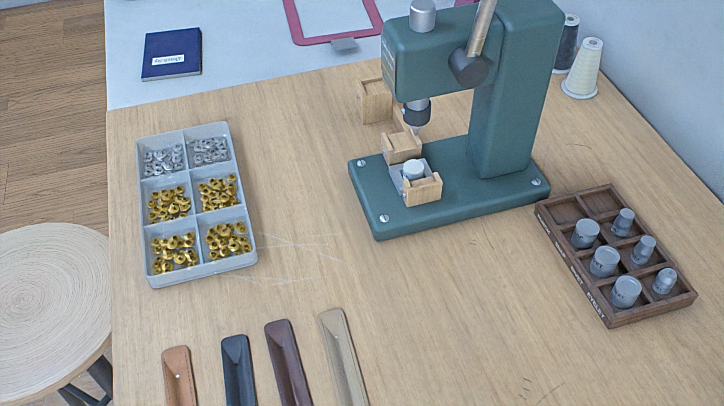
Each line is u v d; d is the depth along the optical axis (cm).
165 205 67.1
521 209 66.5
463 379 53.8
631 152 71.8
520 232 64.4
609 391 52.7
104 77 232.9
